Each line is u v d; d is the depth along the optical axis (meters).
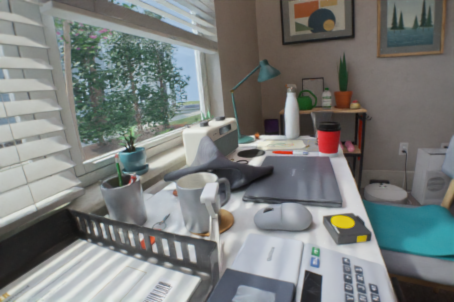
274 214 0.406
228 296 0.217
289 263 0.261
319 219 0.426
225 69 1.304
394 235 0.715
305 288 0.224
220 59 1.233
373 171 1.973
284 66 2.027
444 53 1.549
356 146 1.906
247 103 1.732
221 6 1.232
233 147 0.917
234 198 0.549
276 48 2.007
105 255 0.356
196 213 0.395
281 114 1.818
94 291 0.282
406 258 0.619
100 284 0.294
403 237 0.698
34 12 0.440
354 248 0.336
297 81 2.023
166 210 0.515
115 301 0.266
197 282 0.293
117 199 0.415
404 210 0.842
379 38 1.673
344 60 1.662
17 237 0.332
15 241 0.328
